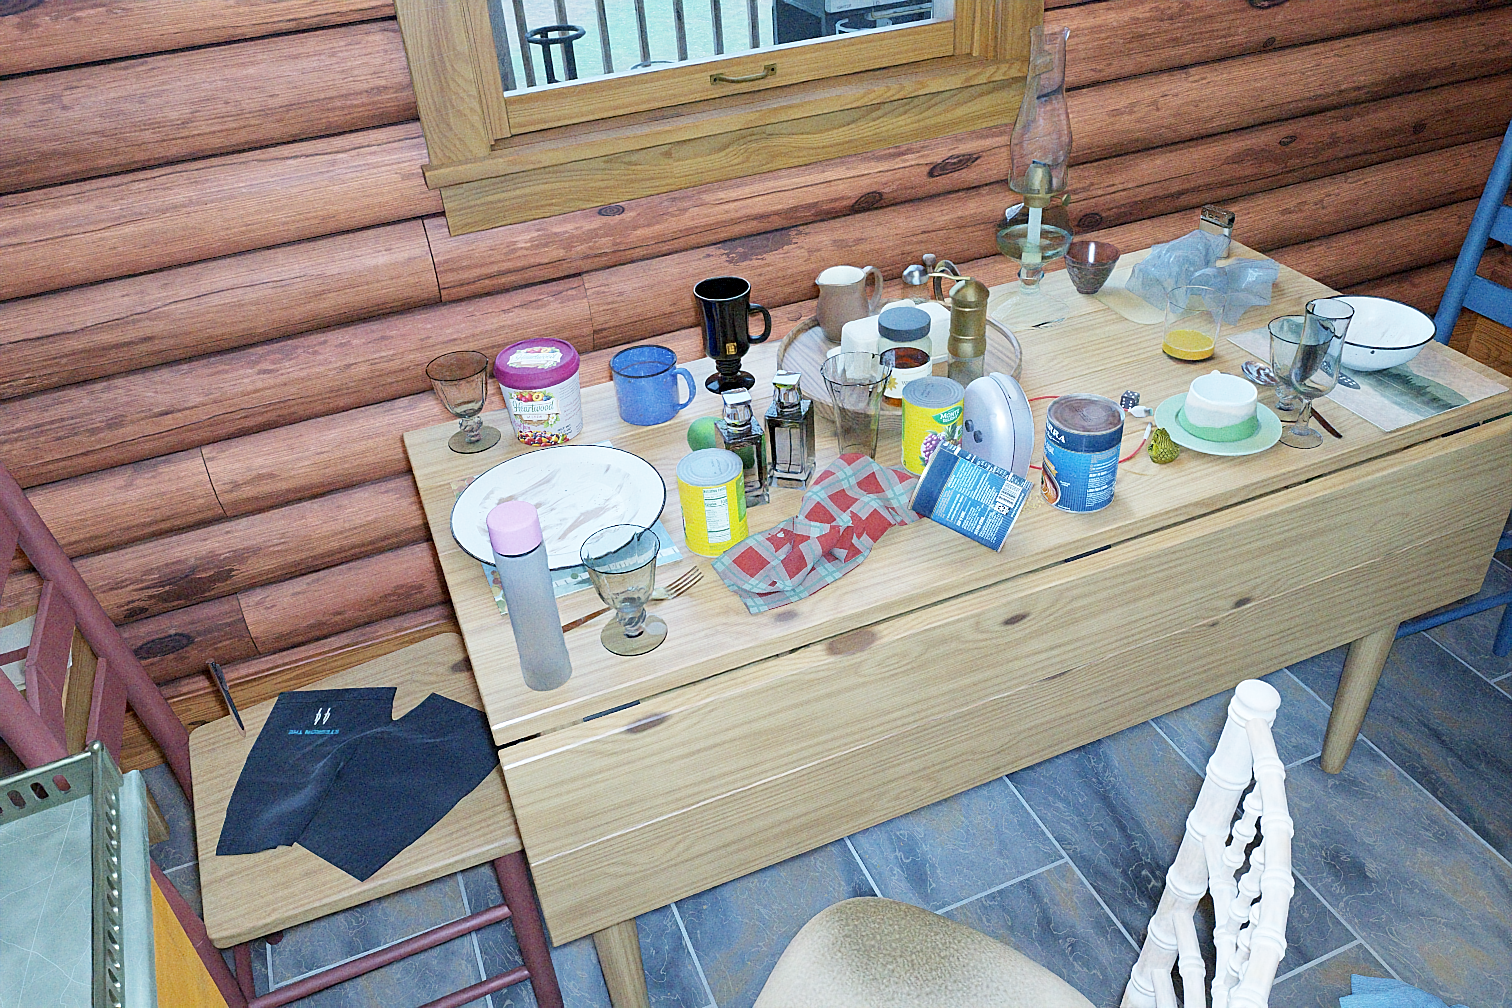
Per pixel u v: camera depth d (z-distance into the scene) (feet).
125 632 6.672
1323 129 8.109
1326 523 4.774
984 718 4.572
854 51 6.628
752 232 6.879
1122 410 4.398
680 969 5.731
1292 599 4.971
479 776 4.878
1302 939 5.645
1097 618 4.515
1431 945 5.572
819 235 7.031
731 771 4.162
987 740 4.656
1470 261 6.748
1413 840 6.066
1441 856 5.975
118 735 4.613
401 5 5.408
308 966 5.871
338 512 6.752
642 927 5.939
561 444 5.145
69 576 4.540
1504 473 5.099
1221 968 2.869
